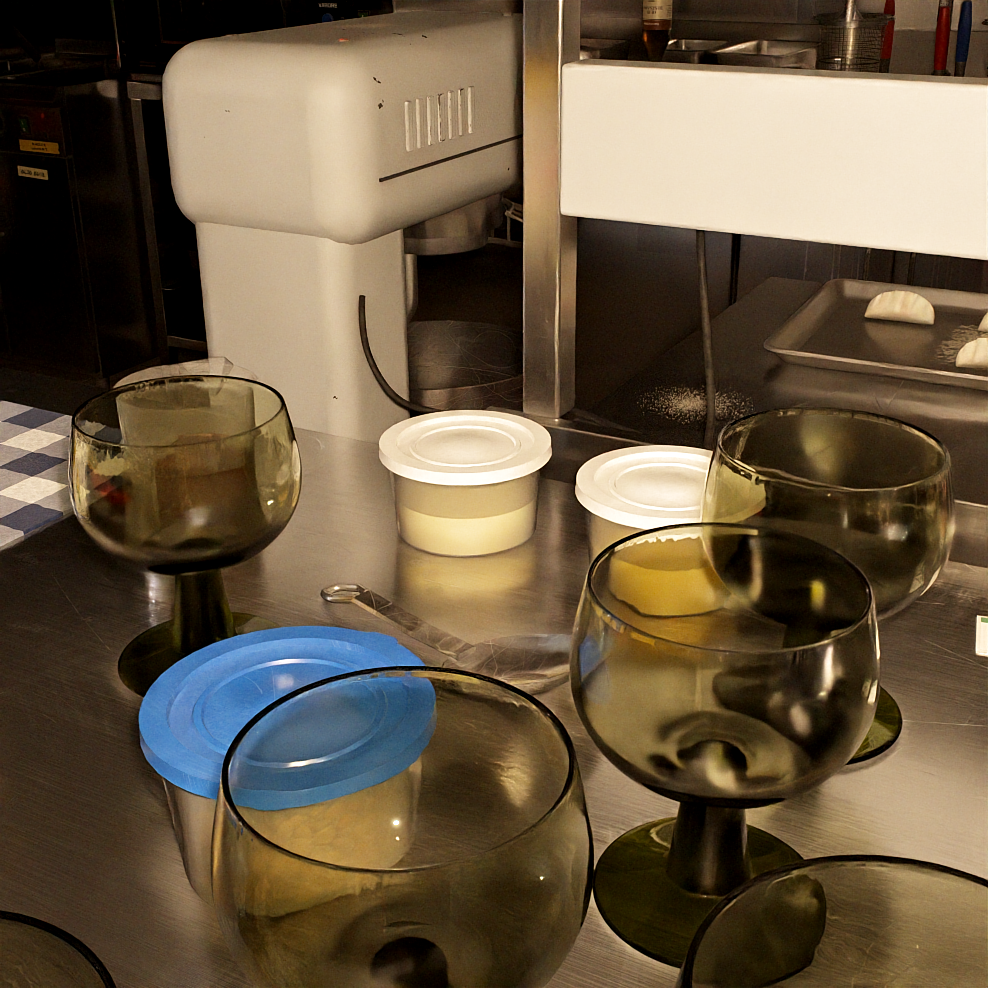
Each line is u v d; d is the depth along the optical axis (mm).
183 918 552
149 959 531
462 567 838
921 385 1229
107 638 762
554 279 948
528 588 812
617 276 2871
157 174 3450
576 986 515
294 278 1180
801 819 607
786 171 838
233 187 1164
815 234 843
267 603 798
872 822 605
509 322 3043
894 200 813
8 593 813
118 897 564
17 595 810
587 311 2937
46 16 3915
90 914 555
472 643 753
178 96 1157
